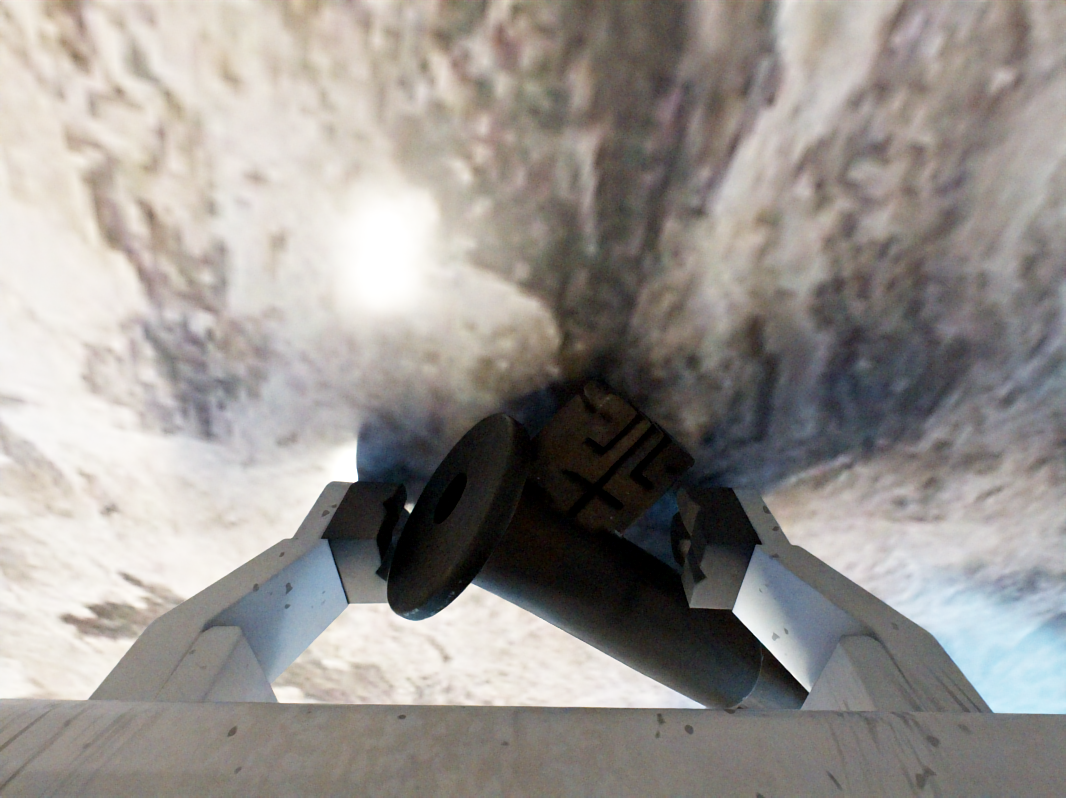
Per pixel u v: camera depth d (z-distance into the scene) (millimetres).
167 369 89
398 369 89
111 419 94
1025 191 75
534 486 77
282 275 81
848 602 66
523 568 74
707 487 91
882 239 78
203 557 110
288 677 128
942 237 78
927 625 118
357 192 76
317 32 67
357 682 129
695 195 76
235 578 69
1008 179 74
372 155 73
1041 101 70
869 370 88
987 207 76
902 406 92
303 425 94
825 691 63
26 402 92
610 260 80
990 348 86
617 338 86
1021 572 110
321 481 100
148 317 85
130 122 72
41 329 86
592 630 82
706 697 95
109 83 69
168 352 88
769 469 98
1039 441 95
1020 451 96
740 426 94
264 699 66
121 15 66
